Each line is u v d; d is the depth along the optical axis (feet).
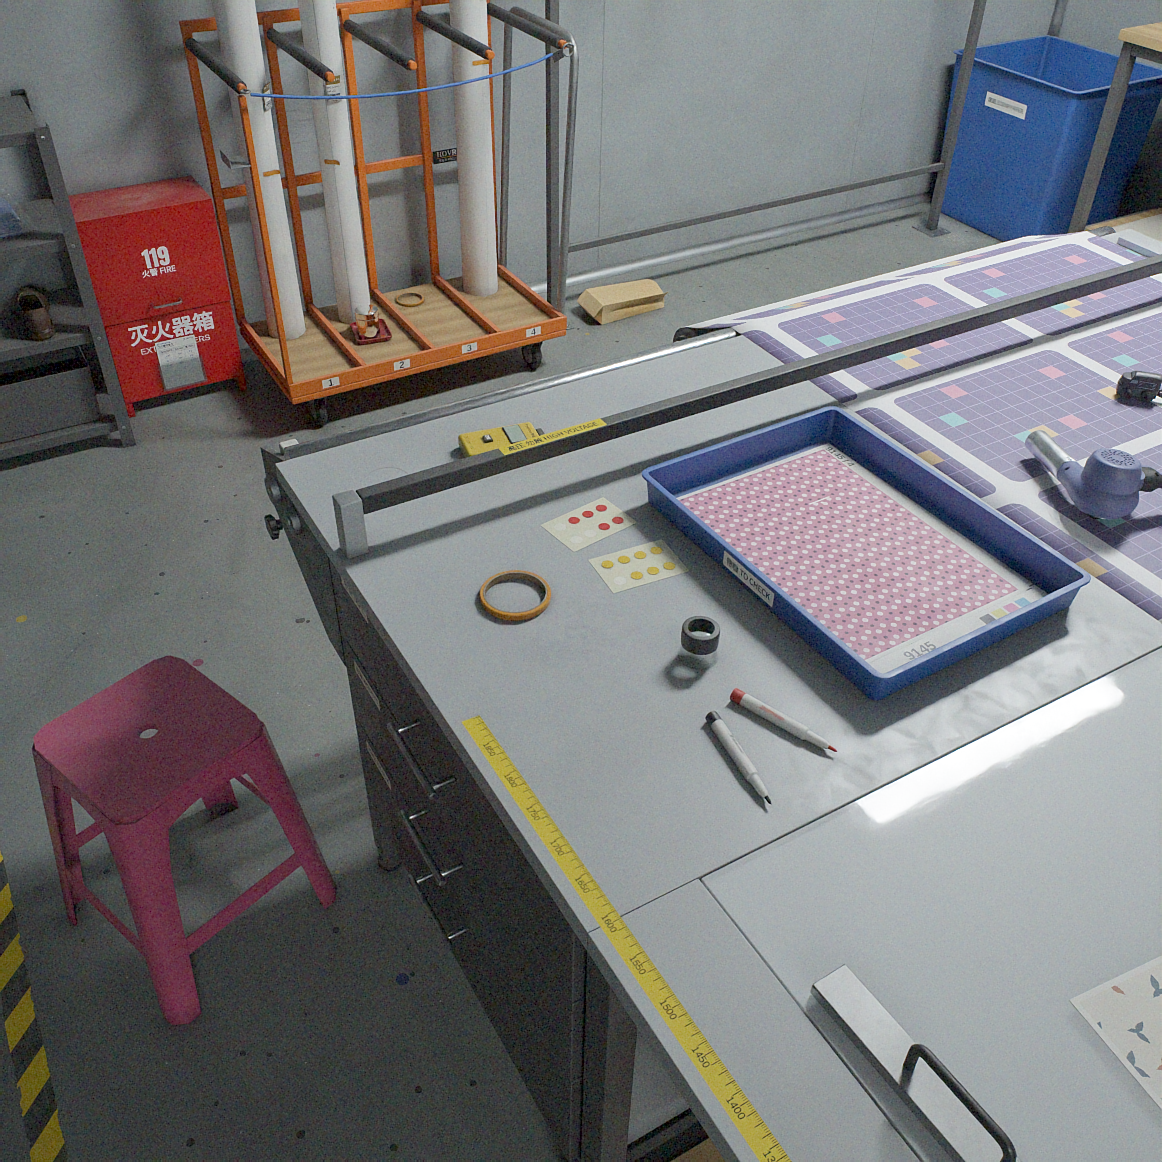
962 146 14.935
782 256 14.443
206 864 7.109
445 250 12.669
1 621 8.840
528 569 4.831
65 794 6.322
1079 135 13.684
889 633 4.517
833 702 4.245
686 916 3.515
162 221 10.281
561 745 4.057
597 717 4.166
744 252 14.521
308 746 7.885
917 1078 3.071
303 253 11.515
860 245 14.752
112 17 9.790
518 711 4.183
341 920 6.812
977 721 4.180
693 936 3.461
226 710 6.061
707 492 5.257
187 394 11.557
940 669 4.364
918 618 4.590
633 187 13.469
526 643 4.470
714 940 3.451
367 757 6.220
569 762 3.995
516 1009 5.007
